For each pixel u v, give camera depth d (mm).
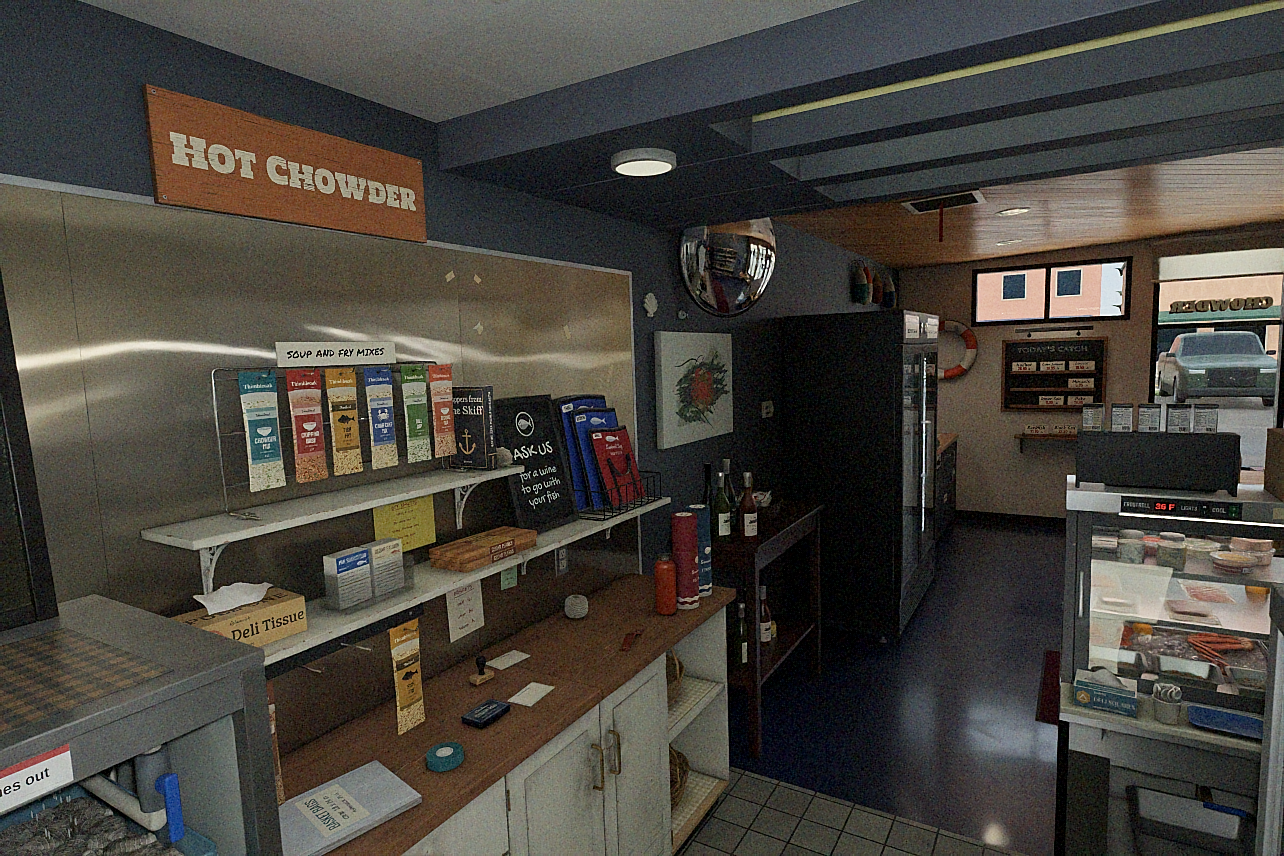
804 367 4282
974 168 2346
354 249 1752
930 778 2922
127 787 1287
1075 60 1519
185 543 1273
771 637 3627
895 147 2095
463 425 1957
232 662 977
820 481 4311
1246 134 1985
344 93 1717
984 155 2017
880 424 4086
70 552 1268
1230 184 4071
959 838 2561
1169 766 2100
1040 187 3809
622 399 2825
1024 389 6733
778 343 4323
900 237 5157
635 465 2684
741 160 1981
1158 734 1957
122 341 1329
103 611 1199
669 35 1476
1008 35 1240
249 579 1549
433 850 1433
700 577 2578
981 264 6858
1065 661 2240
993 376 6915
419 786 1489
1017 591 5078
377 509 1828
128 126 1329
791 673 3914
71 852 1074
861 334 4083
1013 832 2583
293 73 1602
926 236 5192
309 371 1541
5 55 1173
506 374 2238
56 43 1231
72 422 1265
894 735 3255
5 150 1177
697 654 2764
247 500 1540
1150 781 2455
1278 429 2186
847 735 3268
